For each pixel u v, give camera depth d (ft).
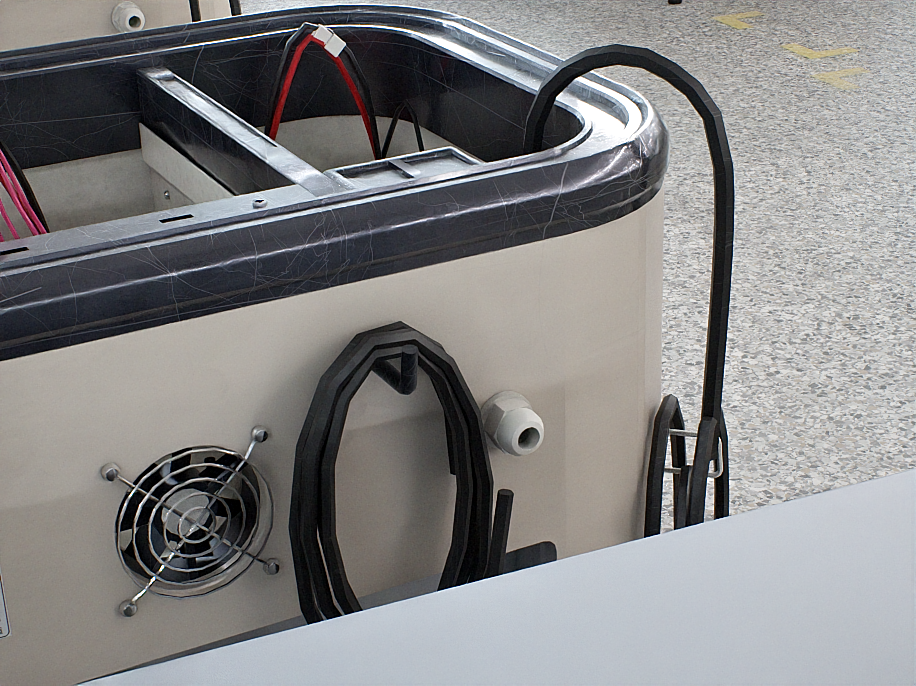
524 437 2.881
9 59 3.548
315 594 2.759
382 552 2.890
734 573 1.681
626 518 3.163
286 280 2.622
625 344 3.018
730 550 1.719
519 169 2.817
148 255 2.524
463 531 2.847
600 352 2.978
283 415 2.708
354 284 2.684
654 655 1.562
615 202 2.867
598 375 2.992
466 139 3.551
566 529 3.058
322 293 2.664
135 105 3.618
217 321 2.597
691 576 1.678
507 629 1.607
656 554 1.717
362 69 3.773
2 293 2.435
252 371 2.655
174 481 2.709
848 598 1.635
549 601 1.647
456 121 3.574
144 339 2.552
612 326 2.980
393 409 2.799
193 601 2.751
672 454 3.342
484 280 2.794
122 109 3.608
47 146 3.562
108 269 2.498
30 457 2.534
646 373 3.106
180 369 2.597
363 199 2.711
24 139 3.534
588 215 2.846
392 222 2.675
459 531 2.847
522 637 1.594
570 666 1.551
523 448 2.850
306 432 2.683
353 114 3.819
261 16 3.794
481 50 3.561
